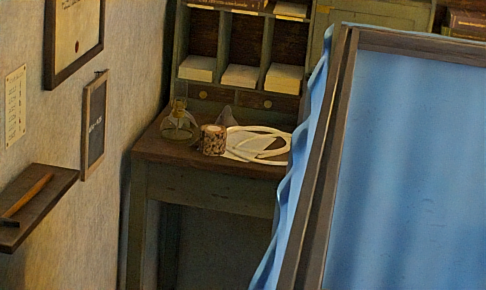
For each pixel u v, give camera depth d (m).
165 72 3.028
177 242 3.295
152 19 2.736
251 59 3.046
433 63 1.840
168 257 3.321
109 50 2.329
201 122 2.860
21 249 1.890
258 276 0.838
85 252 2.384
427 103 1.870
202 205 2.633
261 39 3.016
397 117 1.887
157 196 2.648
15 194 1.709
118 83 2.464
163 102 3.068
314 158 1.105
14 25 1.672
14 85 1.713
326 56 1.803
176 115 2.637
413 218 1.956
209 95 2.927
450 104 1.856
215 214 3.290
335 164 1.093
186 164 2.574
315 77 1.508
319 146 1.146
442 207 1.935
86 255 2.398
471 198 1.934
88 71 2.177
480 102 1.849
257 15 2.989
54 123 1.986
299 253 0.869
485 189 1.925
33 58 1.798
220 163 2.557
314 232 0.915
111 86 2.399
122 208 2.718
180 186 2.624
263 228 3.276
